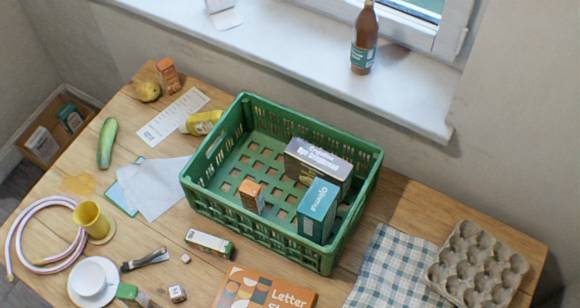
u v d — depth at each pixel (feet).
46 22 6.158
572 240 3.842
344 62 3.978
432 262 3.675
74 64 6.774
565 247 3.971
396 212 4.131
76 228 4.130
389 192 4.232
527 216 3.950
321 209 3.422
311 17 4.268
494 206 4.106
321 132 4.030
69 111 7.070
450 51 3.702
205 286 3.844
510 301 3.678
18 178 7.243
